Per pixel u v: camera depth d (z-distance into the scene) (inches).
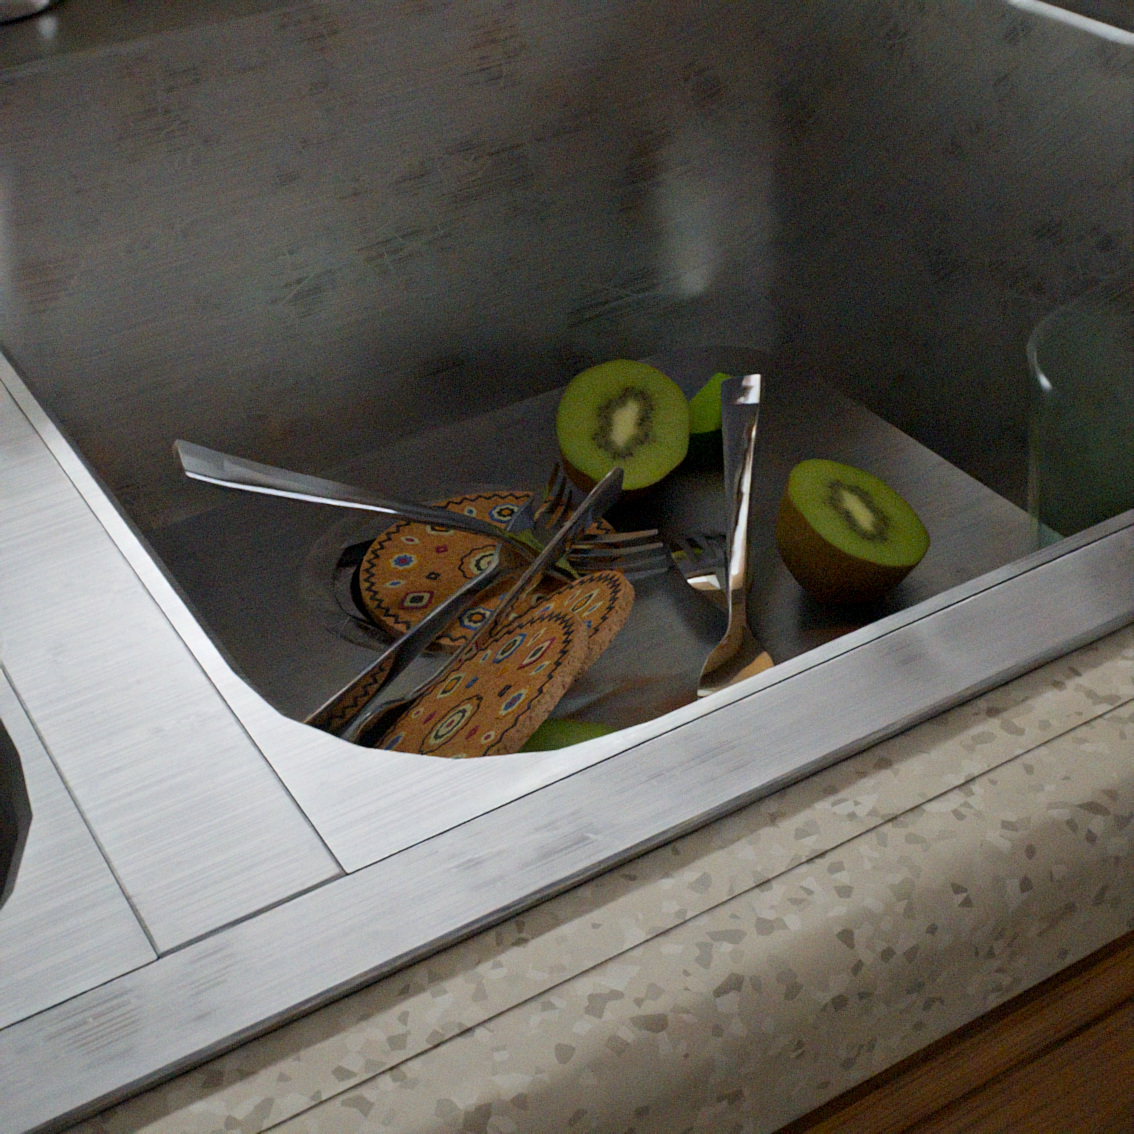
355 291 27.94
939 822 11.41
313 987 10.45
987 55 24.66
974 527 26.72
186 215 25.98
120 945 10.83
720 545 26.78
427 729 21.41
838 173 28.38
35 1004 10.49
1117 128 23.00
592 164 29.14
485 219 28.57
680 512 27.57
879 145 27.28
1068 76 23.46
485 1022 10.32
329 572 26.90
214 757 12.19
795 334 30.72
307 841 11.46
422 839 11.41
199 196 25.96
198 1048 10.14
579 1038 10.18
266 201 26.52
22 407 16.38
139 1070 10.04
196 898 11.11
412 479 28.84
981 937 11.20
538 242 29.27
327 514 28.16
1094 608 12.91
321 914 10.93
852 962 10.70
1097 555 13.44
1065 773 11.71
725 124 29.48
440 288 28.70
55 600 13.84
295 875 11.22
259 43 25.41
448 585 26.04
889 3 26.10
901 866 11.12
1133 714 12.14
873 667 12.53
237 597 26.49
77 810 11.84
